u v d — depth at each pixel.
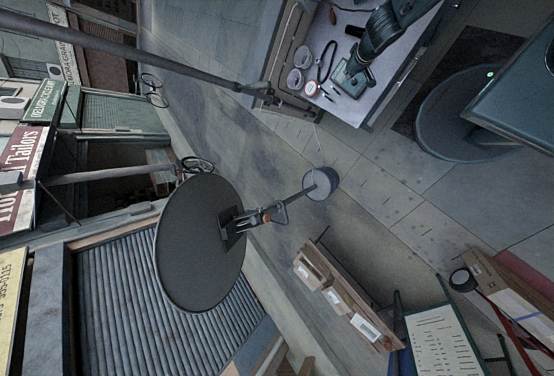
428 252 1.125
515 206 0.799
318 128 1.588
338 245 1.656
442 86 0.786
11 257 1.612
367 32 0.303
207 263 0.559
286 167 1.986
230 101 2.620
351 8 0.611
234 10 2.166
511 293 0.634
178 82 4.339
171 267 0.443
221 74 2.680
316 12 0.711
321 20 0.703
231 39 2.325
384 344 1.012
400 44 0.530
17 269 1.574
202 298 0.524
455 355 0.755
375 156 1.273
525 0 0.648
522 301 0.612
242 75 2.284
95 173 2.430
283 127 1.908
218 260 0.616
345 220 1.554
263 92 0.822
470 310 0.996
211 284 0.568
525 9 0.654
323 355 1.917
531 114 0.270
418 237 1.155
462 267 1.000
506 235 0.838
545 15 0.619
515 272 0.826
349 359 1.798
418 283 1.199
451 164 0.965
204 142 3.682
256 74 0.756
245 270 3.028
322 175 1.314
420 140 0.895
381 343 1.074
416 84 1.016
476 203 0.911
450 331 0.837
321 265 1.276
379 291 1.428
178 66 0.442
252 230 2.825
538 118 0.265
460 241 0.990
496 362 0.792
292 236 2.125
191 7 3.092
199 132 3.801
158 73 5.879
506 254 0.844
